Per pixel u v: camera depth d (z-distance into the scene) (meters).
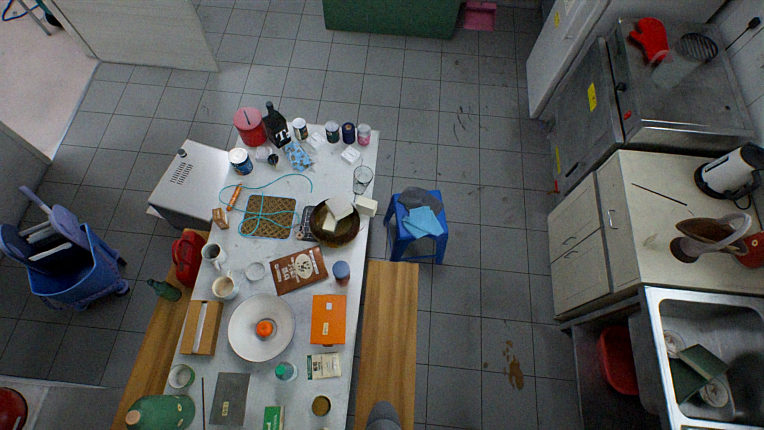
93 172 2.757
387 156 2.840
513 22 3.409
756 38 1.847
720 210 1.757
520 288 2.459
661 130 1.772
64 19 2.851
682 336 1.750
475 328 2.357
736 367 1.647
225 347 1.591
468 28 3.371
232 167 1.932
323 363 1.558
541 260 2.535
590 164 2.096
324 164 1.945
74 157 2.805
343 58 3.217
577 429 2.145
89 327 2.332
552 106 2.804
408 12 3.101
